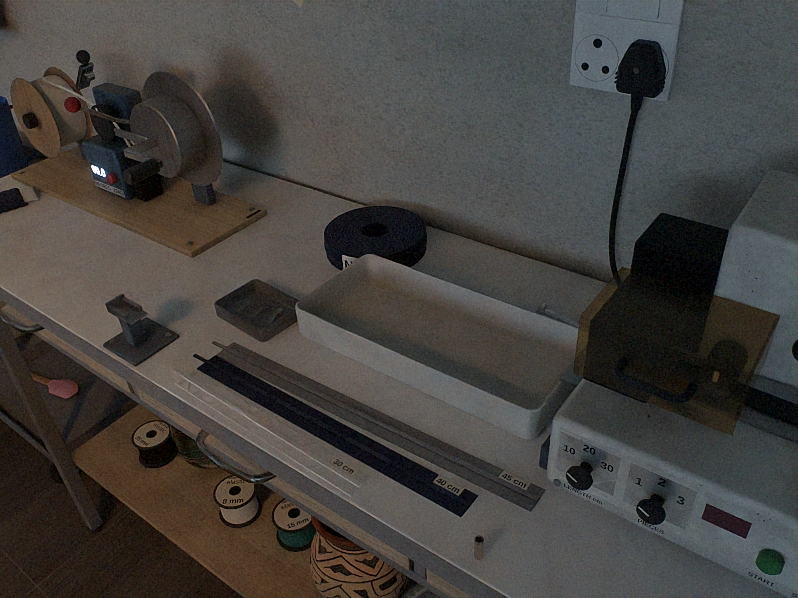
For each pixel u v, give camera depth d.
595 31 0.783
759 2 0.675
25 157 1.620
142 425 1.594
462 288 0.873
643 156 0.832
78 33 1.448
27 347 1.632
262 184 1.245
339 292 0.926
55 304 0.970
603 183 0.883
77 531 1.739
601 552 0.608
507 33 0.860
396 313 0.906
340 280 0.920
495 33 0.870
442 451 0.710
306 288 0.969
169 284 0.996
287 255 1.043
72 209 1.209
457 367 0.814
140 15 1.289
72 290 0.997
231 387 0.808
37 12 1.507
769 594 0.565
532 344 0.840
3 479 1.891
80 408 1.904
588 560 0.603
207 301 0.956
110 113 1.139
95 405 1.912
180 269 1.027
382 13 0.958
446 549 0.620
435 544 0.625
